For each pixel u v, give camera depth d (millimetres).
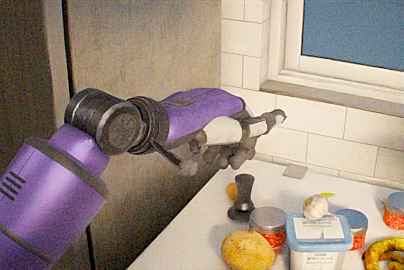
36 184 721
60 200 726
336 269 1082
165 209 1455
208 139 921
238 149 1050
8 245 706
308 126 1597
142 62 1203
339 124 1554
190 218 1300
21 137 1031
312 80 1613
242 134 955
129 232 1303
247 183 1244
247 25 1546
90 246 1173
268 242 1187
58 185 724
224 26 1576
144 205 1345
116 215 1233
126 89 1168
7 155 1071
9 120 1027
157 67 1267
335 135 1573
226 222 1286
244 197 1268
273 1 1557
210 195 1388
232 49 1597
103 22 1042
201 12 1411
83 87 1030
